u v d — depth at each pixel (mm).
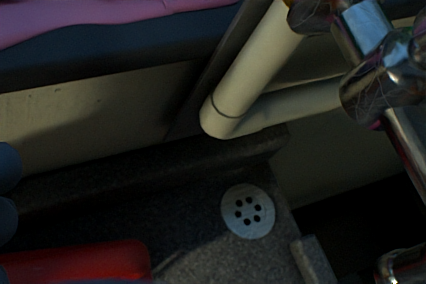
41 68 302
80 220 527
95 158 492
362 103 257
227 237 566
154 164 508
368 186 1384
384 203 1501
